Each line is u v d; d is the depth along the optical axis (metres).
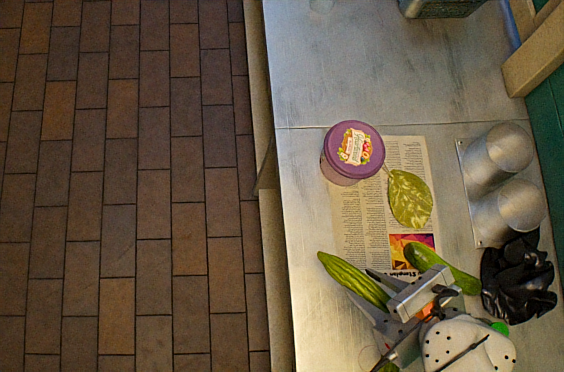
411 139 1.170
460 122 1.187
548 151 1.104
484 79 1.230
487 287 0.992
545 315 1.000
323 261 0.861
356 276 0.830
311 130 1.180
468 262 1.057
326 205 1.111
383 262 1.061
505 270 0.976
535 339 0.981
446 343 0.580
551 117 1.095
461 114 1.194
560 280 1.029
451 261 1.059
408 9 1.262
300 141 1.170
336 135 1.058
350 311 1.023
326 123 1.187
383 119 1.191
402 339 0.655
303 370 0.978
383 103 1.207
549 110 1.103
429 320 0.678
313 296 1.036
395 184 1.109
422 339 0.659
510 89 1.200
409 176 1.129
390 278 0.805
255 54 2.181
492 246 1.065
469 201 1.107
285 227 1.093
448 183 1.128
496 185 1.115
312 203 1.113
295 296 1.036
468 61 1.250
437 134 1.175
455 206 1.107
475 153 1.090
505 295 1.013
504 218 1.089
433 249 1.069
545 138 1.117
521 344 0.978
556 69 1.076
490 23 1.294
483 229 1.062
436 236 1.080
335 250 1.072
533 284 0.976
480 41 1.273
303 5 1.317
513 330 0.991
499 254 1.047
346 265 0.846
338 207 1.108
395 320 0.703
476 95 1.213
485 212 1.045
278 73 1.240
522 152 1.082
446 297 0.701
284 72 1.241
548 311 0.991
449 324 0.599
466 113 1.195
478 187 1.119
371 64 1.248
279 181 1.136
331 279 1.049
